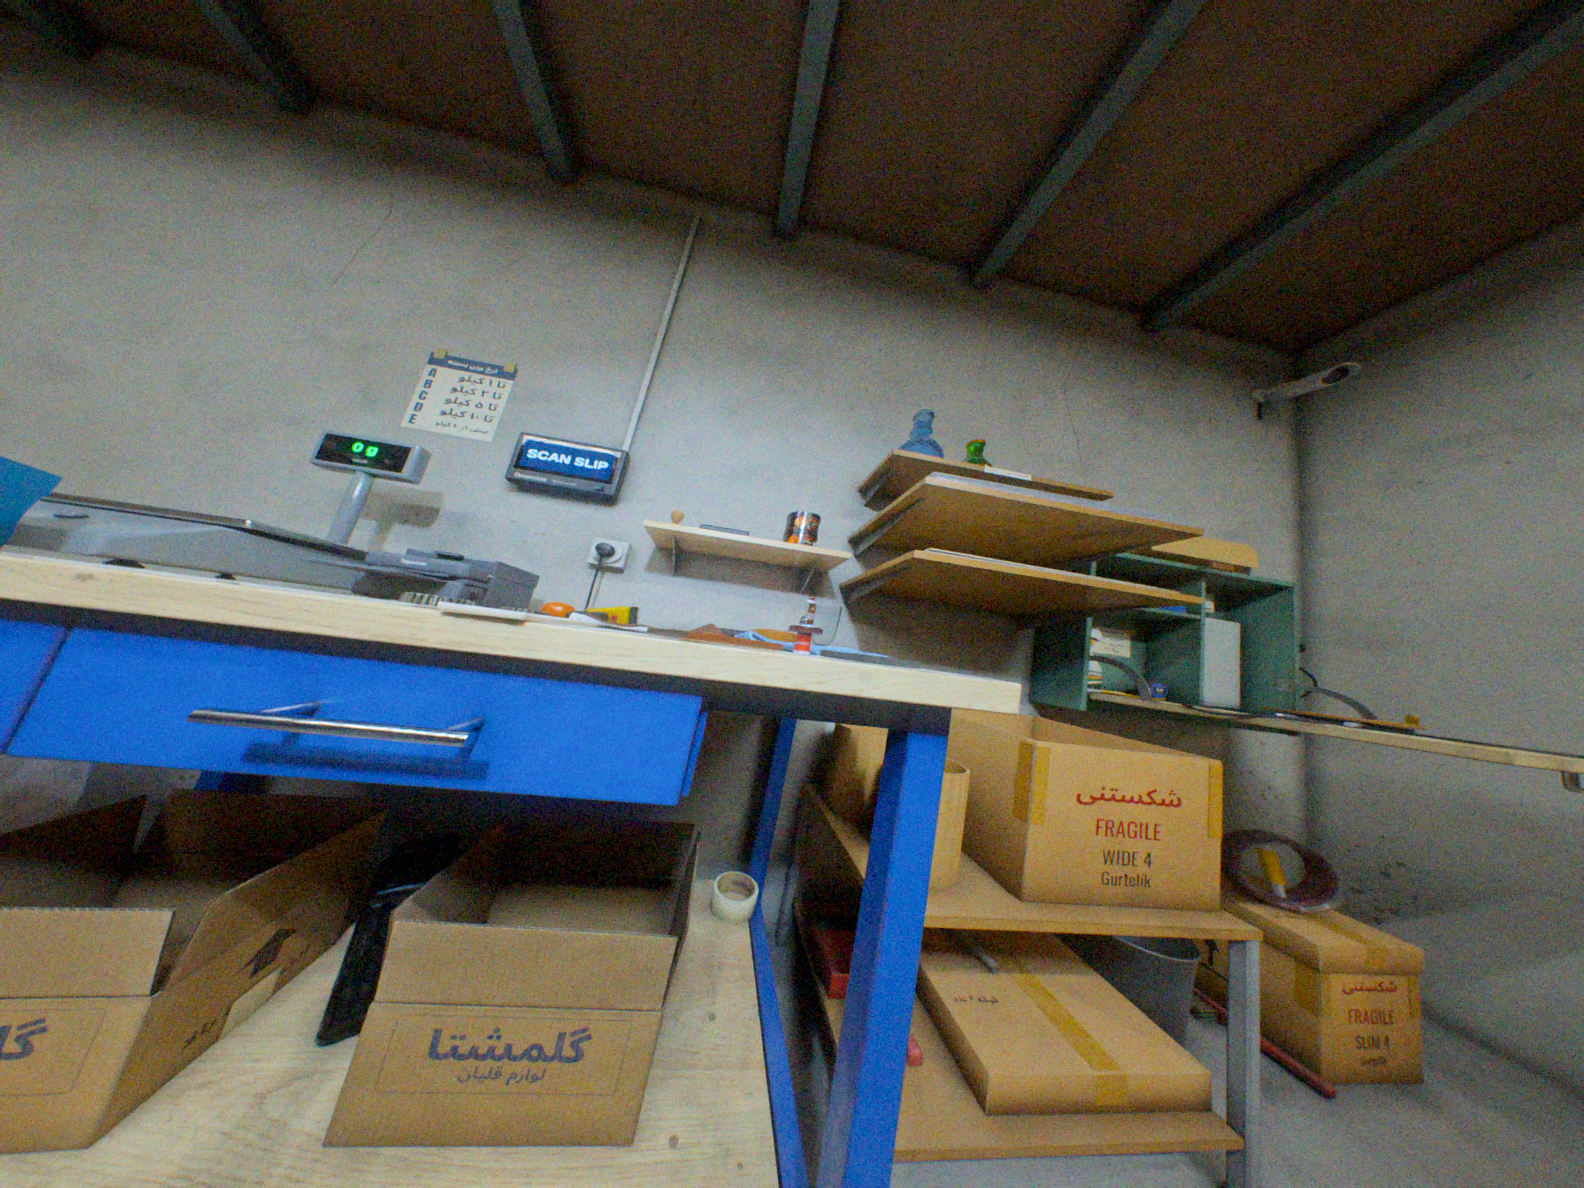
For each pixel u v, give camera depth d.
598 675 0.271
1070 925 0.467
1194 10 0.631
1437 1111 0.608
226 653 0.243
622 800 0.262
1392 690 0.947
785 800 0.852
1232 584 0.998
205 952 0.369
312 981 0.478
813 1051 0.578
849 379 1.028
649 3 0.732
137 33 0.863
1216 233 0.977
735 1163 0.361
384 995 0.356
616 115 0.898
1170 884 0.528
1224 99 0.759
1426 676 0.907
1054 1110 0.464
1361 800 0.953
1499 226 0.895
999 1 0.681
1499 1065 0.708
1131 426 1.138
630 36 0.776
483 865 0.516
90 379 0.783
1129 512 1.093
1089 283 1.137
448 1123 0.349
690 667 0.260
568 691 0.267
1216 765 0.564
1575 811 0.724
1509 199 0.849
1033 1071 0.471
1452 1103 0.624
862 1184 0.266
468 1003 0.364
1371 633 0.998
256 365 0.830
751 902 0.685
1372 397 1.091
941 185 0.951
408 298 0.896
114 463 0.767
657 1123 0.383
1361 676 0.997
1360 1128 0.568
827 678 0.272
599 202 1.001
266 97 0.918
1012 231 0.976
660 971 0.380
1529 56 0.634
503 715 0.259
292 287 0.863
